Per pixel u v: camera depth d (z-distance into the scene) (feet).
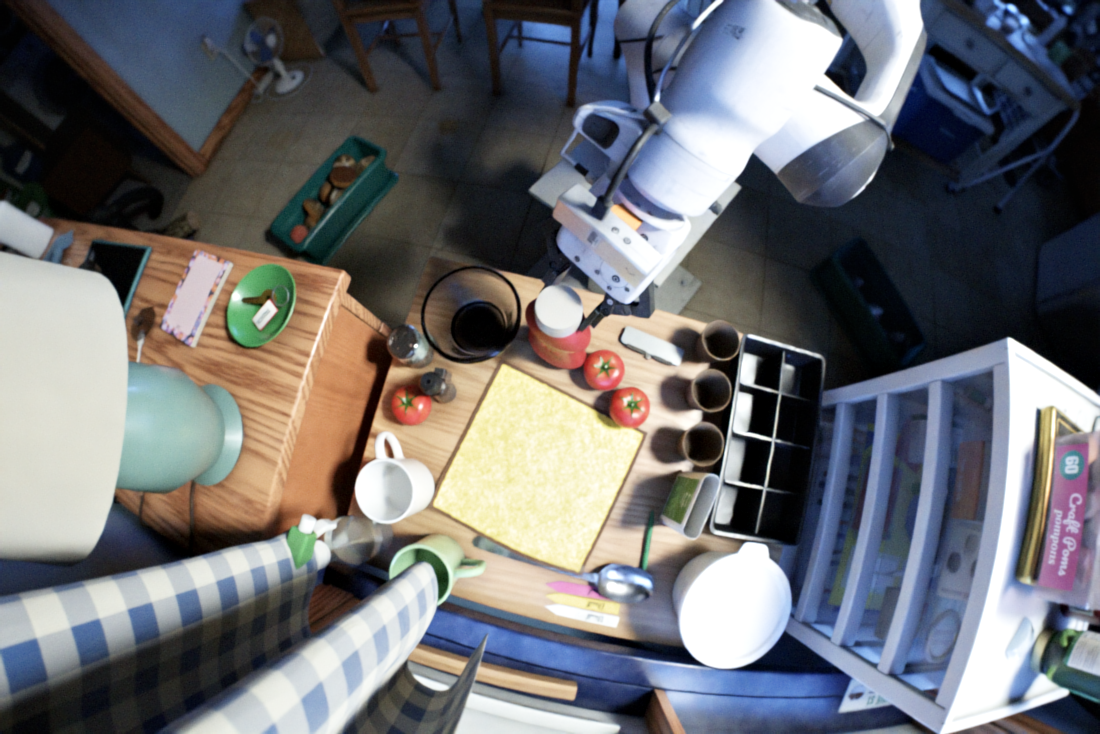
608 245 0.961
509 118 5.044
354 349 1.874
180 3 3.150
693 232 2.570
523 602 1.757
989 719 0.599
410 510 1.567
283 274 1.464
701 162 0.828
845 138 0.786
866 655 1.254
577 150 2.713
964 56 2.709
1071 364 3.965
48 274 0.546
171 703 0.515
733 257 4.583
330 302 1.514
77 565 0.816
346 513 2.133
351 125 5.103
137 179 5.170
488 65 5.297
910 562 1.086
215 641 0.702
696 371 1.972
